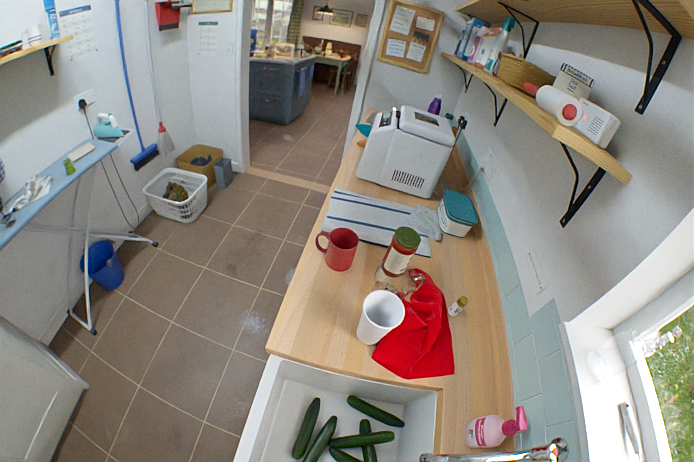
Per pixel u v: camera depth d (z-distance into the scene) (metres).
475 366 0.578
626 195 0.308
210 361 1.197
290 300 0.629
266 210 2.106
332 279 0.699
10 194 0.566
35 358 0.529
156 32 1.175
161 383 1.020
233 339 1.323
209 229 1.840
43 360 0.605
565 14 0.408
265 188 2.303
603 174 0.371
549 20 0.532
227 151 2.266
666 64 0.182
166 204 1.658
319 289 0.669
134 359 1.048
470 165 1.175
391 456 0.581
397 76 1.579
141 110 1.384
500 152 0.888
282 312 0.601
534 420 0.372
